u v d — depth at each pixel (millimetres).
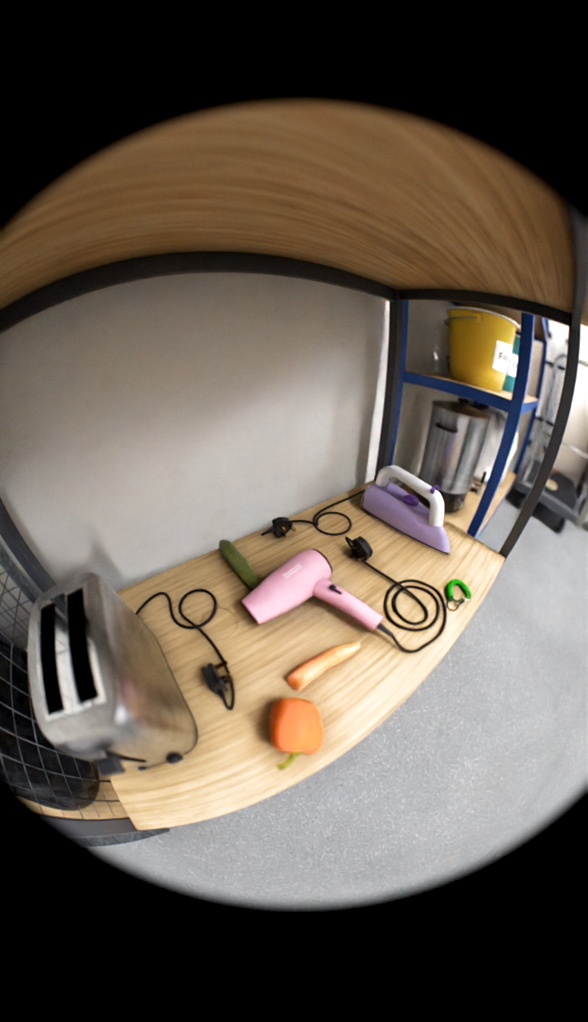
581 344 701
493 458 992
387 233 190
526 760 183
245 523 674
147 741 143
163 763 185
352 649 357
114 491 420
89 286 171
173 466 481
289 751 196
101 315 250
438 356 843
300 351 519
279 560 549
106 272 174
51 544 358
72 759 141
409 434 962
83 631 225
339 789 283
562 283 102
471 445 706
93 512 406
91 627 200
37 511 316
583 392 873
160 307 307
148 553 531
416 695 460
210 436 501
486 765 235
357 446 799
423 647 353
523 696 355
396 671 329
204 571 520
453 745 320
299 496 749
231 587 486
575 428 1050
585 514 823
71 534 386
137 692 170
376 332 610
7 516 230
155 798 128
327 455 737
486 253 152
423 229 154
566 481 1024
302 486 737
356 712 280
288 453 648
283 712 237
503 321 415
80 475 360
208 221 152
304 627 412
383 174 65
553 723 229
